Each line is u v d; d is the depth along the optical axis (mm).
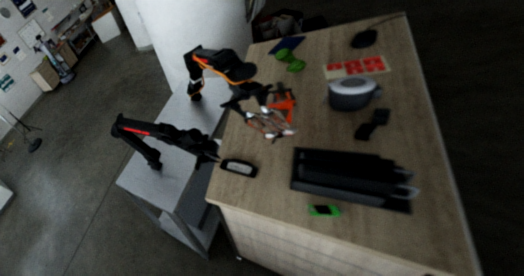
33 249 2289
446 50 1314
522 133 948
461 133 1054
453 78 1208
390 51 733
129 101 3192
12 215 2993
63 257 1983
